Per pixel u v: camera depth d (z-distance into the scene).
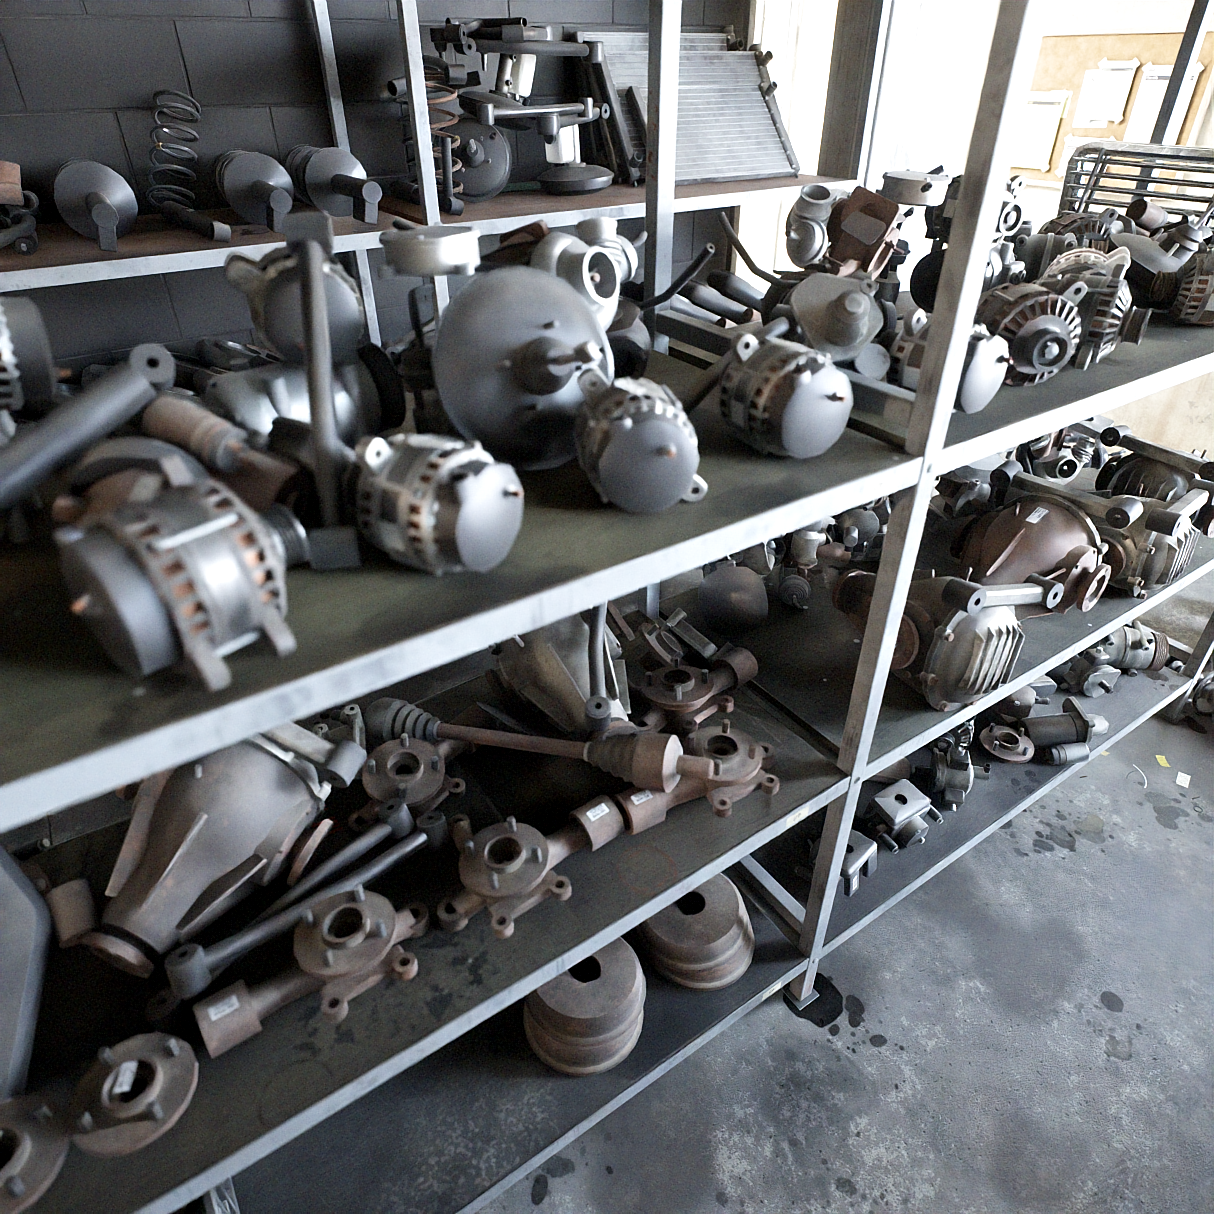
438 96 2.566
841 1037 1.694
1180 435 3.649
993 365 1.116
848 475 1.007
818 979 1.801
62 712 0.648
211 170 2.322
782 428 0.978
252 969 1.104
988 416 1.167
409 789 1.290
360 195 1.982
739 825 1.295
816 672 1.611
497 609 0.764
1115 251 1.504
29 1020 0.975
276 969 1.104
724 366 1.098
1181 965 1.824
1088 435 2.241
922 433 1.038
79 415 0.760
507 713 1.443
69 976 1.095
